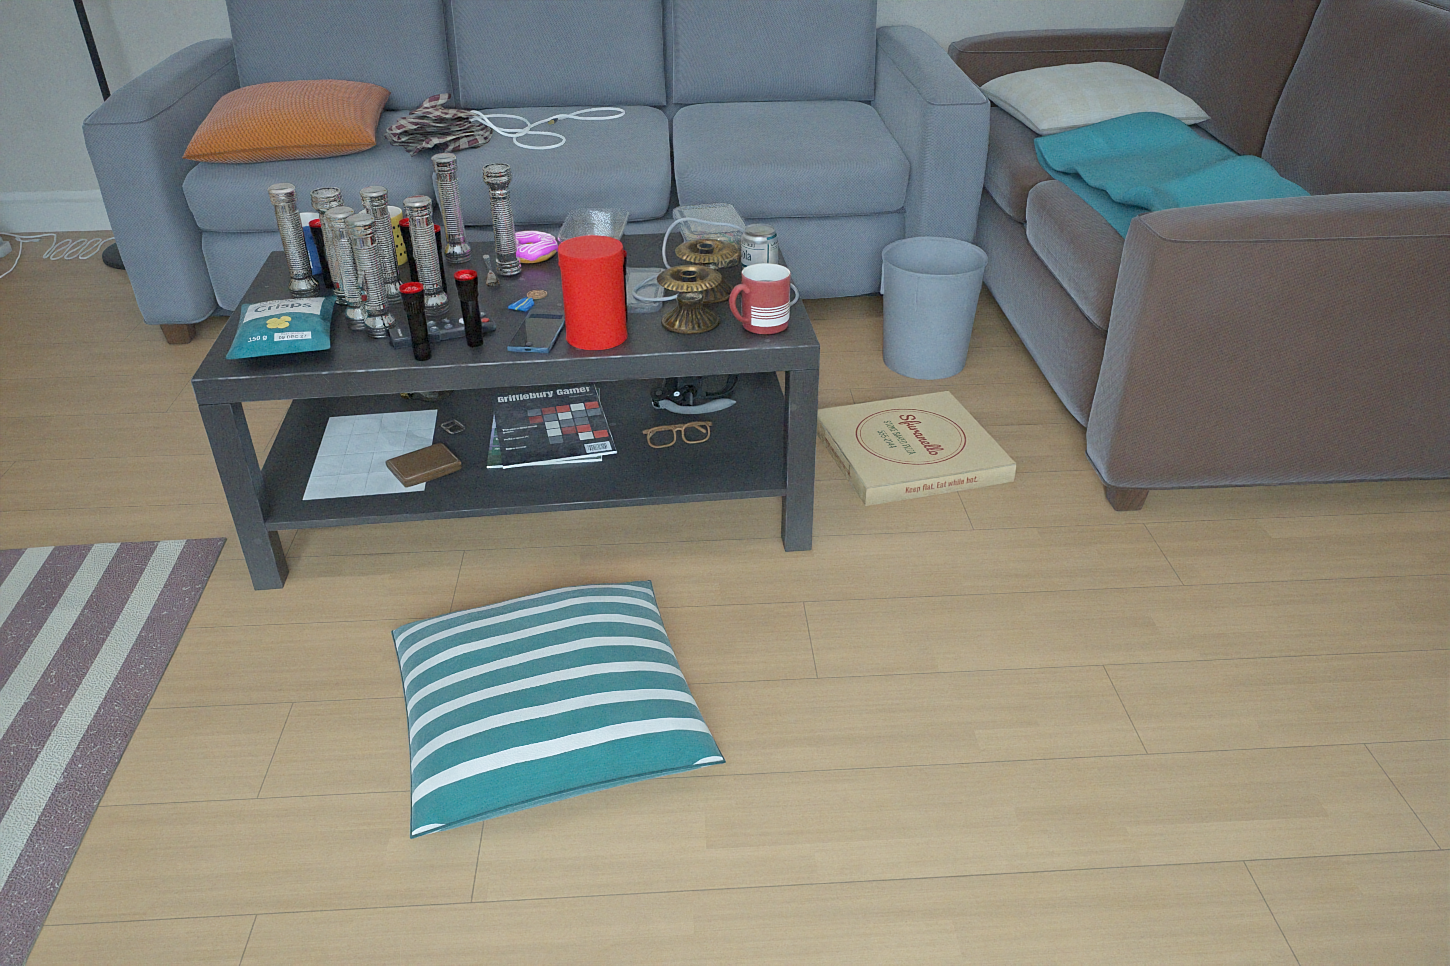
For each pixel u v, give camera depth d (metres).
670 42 3.071
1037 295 2.460
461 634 1.688
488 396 2.265
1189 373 1.937
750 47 2.952
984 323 2.867
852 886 1.439
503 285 2.035
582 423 2.150
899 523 2.121
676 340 1.837
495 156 2.660
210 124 2.578
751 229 1.952
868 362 2.687
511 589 1.961
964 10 3.294
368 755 1.635
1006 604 1.916
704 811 1.544
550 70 2.943
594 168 2.606
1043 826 1.518
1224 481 2.073
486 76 2.948
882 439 2.299
